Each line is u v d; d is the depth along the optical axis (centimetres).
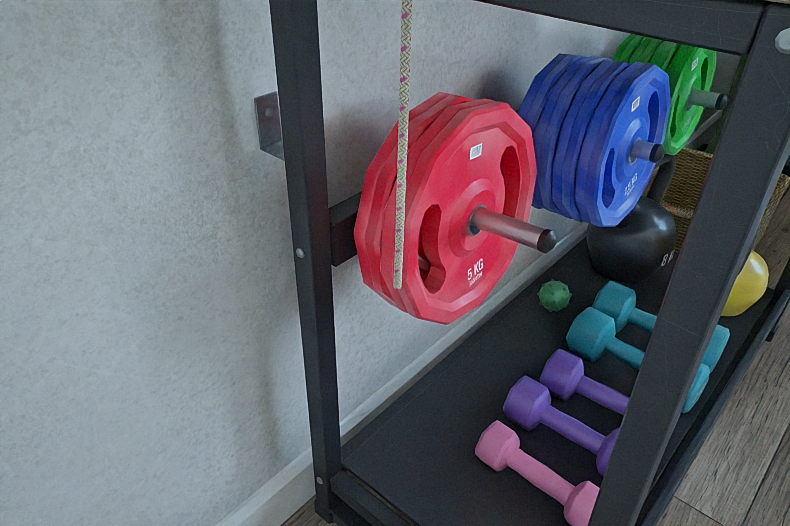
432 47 81.3
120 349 62.6
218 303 70.3
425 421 99.5
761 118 33.5
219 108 60.2
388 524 85.9
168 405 70.8
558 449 95.7
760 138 33.9
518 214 84.0
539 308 122.8
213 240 66.1
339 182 77.9
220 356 74.0
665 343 43.4
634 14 35.7
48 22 46.2
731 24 32.8
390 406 102.7
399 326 104.1
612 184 89.9
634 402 47.4
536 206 97.6
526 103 88.1
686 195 174.7
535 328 118.0
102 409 63.9
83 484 66.0
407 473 91.6
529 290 128.5
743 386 123.1
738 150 34.9
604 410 102.2
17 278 52.0
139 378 66.0
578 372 100.7
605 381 107.4
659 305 124.3
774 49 31.8
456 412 101.1
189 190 61.3
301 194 64.2
